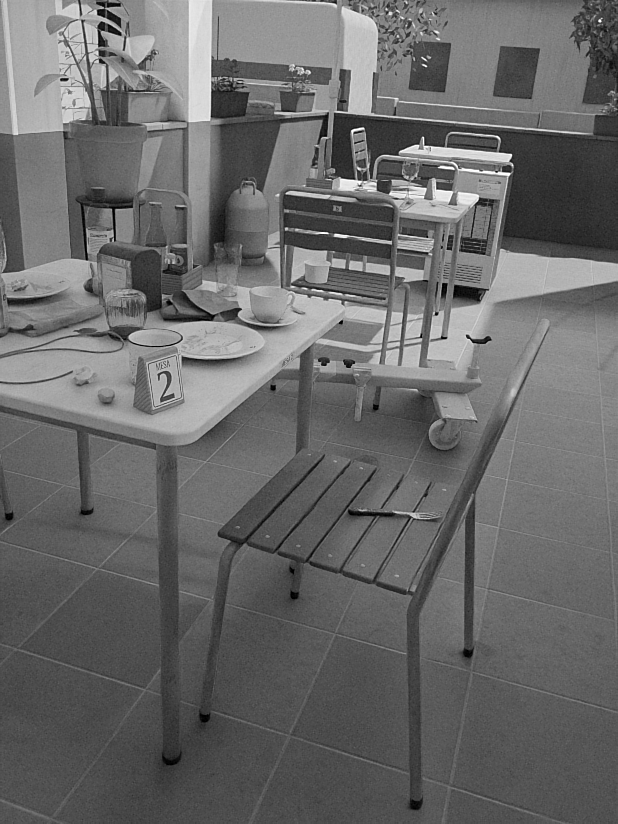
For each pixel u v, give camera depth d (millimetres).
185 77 4380
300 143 6481
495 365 3672
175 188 4531
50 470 2455
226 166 5154
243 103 5339
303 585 1997
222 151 5051
